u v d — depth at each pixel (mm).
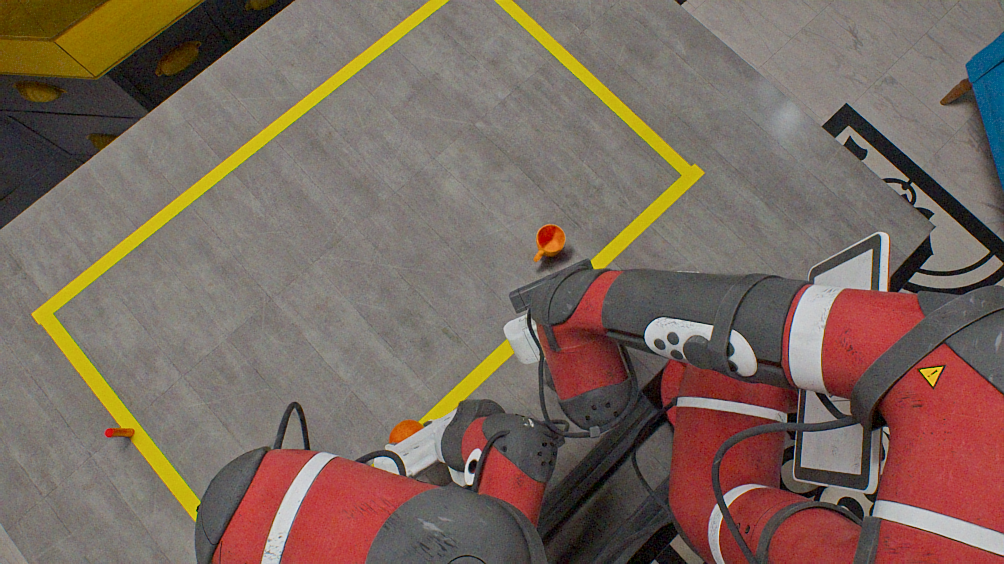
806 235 1256
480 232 1255
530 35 1362
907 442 417
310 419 1166
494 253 1244
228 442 1156
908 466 408
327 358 1193
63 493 1132
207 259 1239
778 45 2334
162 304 1217
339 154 1293
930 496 388
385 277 1232
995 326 406
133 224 1256
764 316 510
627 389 738
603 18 1373
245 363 1190
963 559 365
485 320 1212
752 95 1330
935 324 423
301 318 1212
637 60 1349
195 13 1318
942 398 406
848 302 479
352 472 426
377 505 404
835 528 500
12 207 1727
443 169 1286
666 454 1154
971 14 2373
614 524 1125
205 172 1283
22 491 1132
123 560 1106
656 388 1137
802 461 706
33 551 1108
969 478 378
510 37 1361
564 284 684
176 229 1253
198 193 1272
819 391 504
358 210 1265
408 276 1232
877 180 1285
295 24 1367
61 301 1217
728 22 2357
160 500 1130
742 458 738
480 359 1194
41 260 1237
